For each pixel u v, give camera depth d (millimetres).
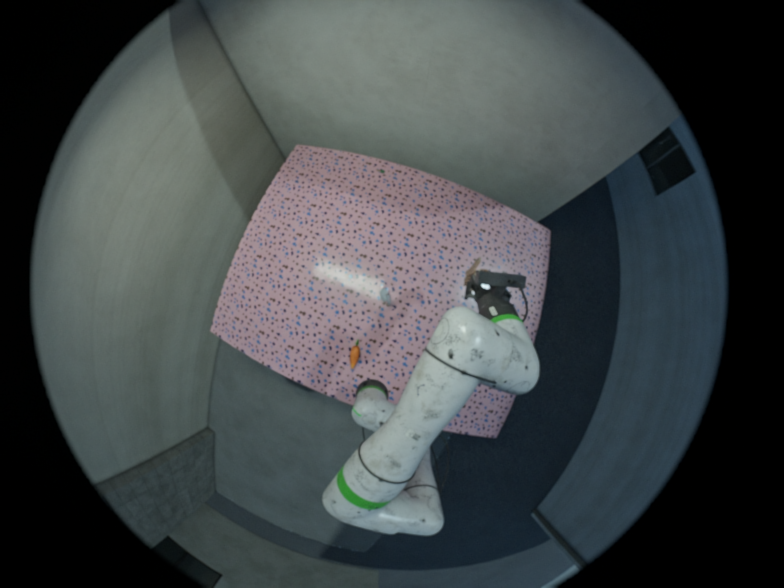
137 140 355
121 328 572
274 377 1634
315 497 1418
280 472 1468
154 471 496
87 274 292
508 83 505
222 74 582
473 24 285
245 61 581
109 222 388
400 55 561
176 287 1039
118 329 546
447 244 979
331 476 1475
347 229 995
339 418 1580
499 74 483
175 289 1033
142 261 698
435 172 1376
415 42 469
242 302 948
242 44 436
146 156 470
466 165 1179
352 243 984
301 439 1543
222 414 1561
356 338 920
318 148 1080
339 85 819
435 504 288
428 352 288
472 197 1019
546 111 528
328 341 919
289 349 914
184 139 663
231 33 320
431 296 944
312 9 299
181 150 687
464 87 638
